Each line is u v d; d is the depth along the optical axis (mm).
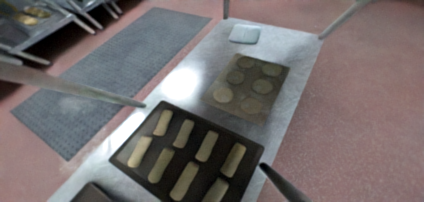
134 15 1233
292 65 548
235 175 379
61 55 1047
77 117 749
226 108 474
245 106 441
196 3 1234
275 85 500
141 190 385
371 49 799
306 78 512
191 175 365
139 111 510
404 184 492
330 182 514
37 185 606
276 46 607
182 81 560
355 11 451
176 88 546
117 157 433
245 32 614
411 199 471
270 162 389
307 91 706
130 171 406
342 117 626
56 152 669
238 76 501
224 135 435
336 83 713
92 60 970
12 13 1067
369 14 948
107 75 884
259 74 531
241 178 374
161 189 379
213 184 364
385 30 861
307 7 1052
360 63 759
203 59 610
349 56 789
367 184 501
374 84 690
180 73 582
